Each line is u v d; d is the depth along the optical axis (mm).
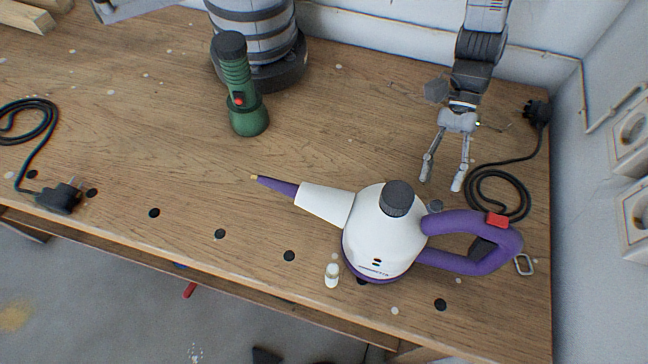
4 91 709
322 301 512
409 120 699
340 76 759
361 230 444
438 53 770
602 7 603
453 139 676
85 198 589
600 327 440
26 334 1274
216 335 1287
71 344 1260
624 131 457
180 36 813
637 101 443
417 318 504
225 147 652
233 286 1139
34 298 1338
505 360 479
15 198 586
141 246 563
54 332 1279
